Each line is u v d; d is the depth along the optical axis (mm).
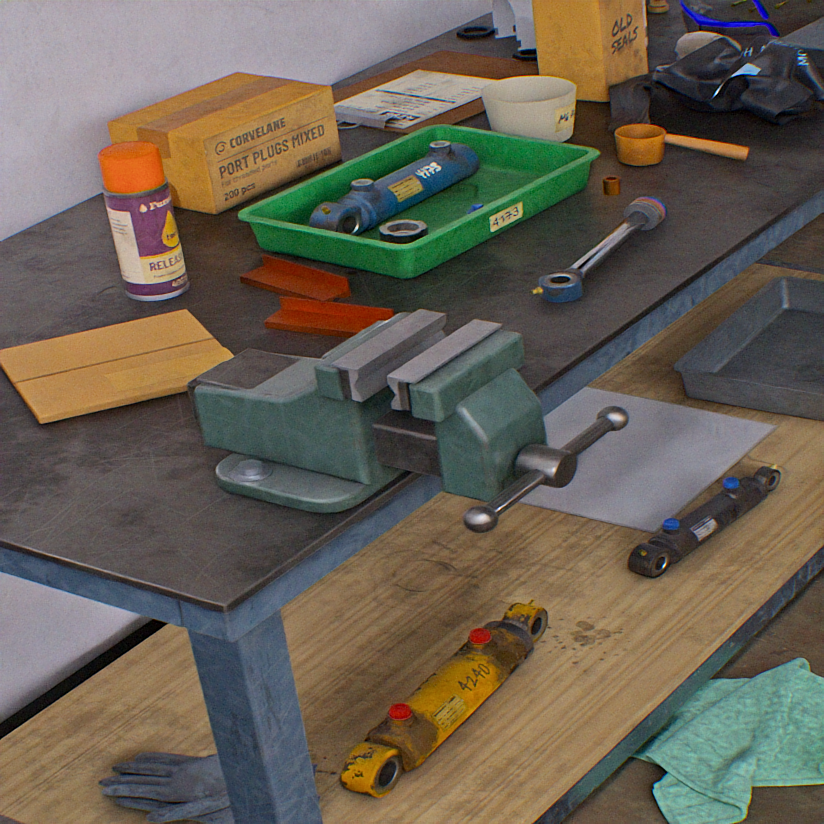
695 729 2678
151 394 1972
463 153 2376
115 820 2418
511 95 2536
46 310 2196
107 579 1730
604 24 2551
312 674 2650
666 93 2629
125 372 2011
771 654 2855
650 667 2583
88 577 1745
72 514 1793
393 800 2399
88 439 1917
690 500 2937
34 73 2420
